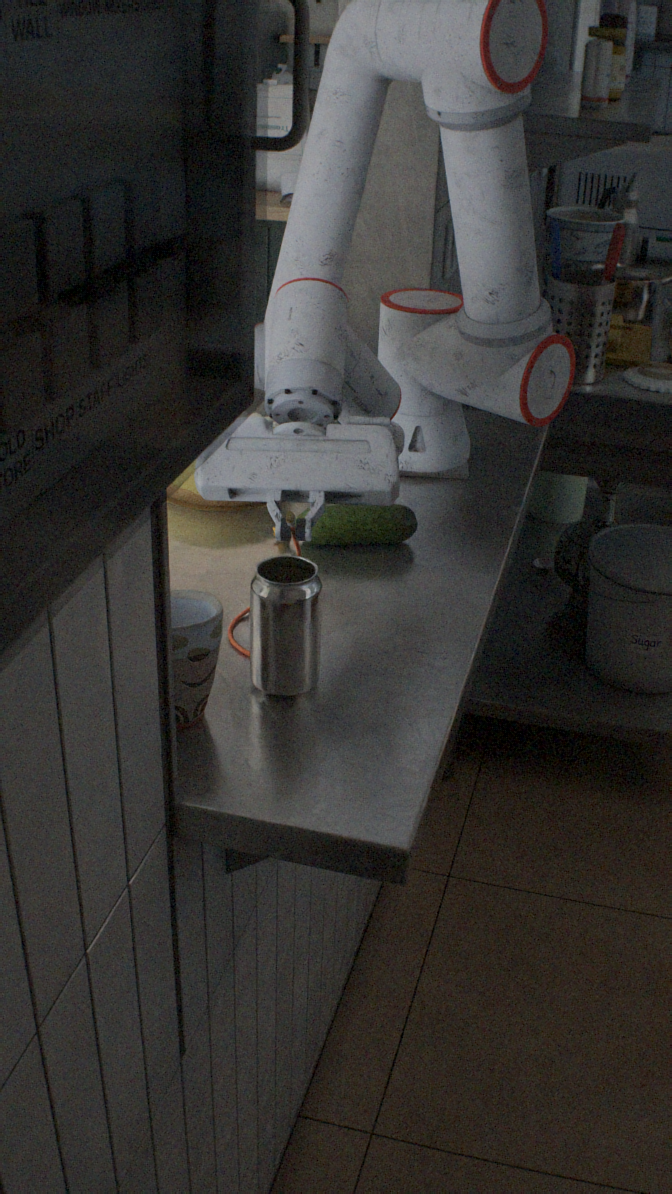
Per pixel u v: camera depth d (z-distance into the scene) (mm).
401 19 1178
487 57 1136
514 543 1452
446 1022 1959
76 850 791
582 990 2026
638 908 2209
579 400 2072
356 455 1160
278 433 1171
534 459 1642
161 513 842
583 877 2284
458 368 1457
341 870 952
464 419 1612
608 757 2633
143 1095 1013
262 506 1476
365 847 934
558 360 1438
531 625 2701
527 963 2082
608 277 2040
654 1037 1931
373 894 2171
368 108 1272
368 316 1778
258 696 1110
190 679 1032
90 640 762
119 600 798
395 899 2222
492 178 1258
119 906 887
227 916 1196
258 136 619
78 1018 837
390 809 970
